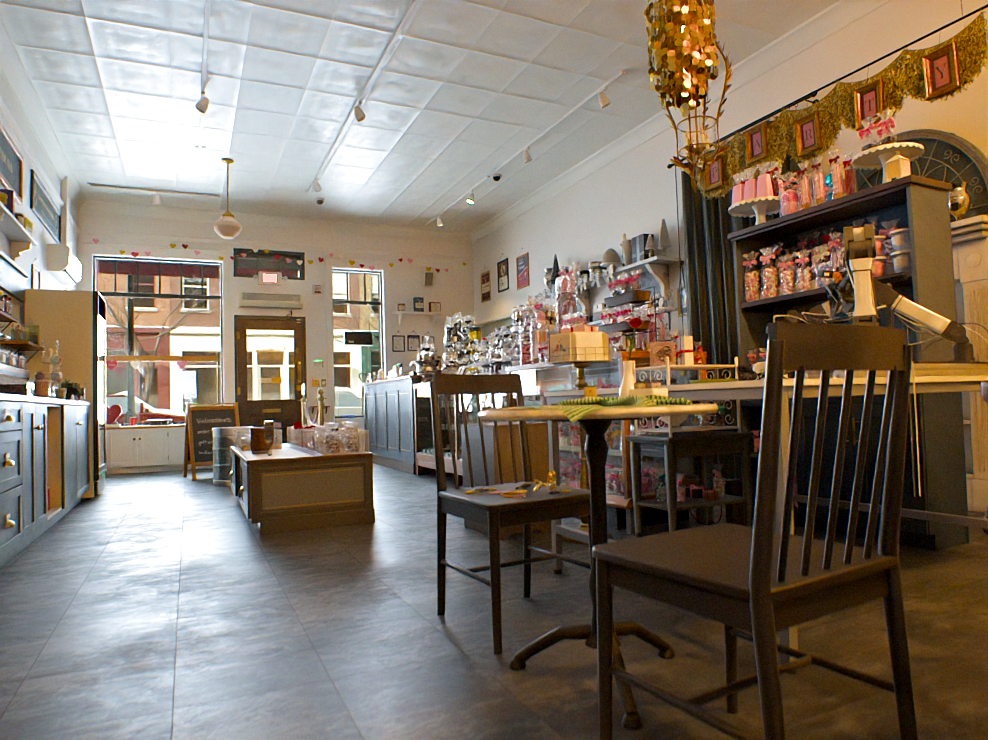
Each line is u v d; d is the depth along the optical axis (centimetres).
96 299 586.8
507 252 993.8
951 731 140.3
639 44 525.2
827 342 104.9
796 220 364.9
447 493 227.7
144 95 580.2
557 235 859.7
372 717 158.4
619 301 396.9
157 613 244.5
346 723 155.6
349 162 763.8
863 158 336.0
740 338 405.1
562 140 719.4
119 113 613.0
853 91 379.7
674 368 355.3
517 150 744.0
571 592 258.7
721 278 580.7
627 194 722.3
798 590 105.3
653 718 153.5
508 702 164.6
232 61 529.8
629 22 493.5
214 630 224.4
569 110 644.6
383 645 206.9
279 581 287.5
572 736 146.5
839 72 482.8
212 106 608.6
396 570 301.9
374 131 679.3
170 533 407.4
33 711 163.3
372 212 965.1
